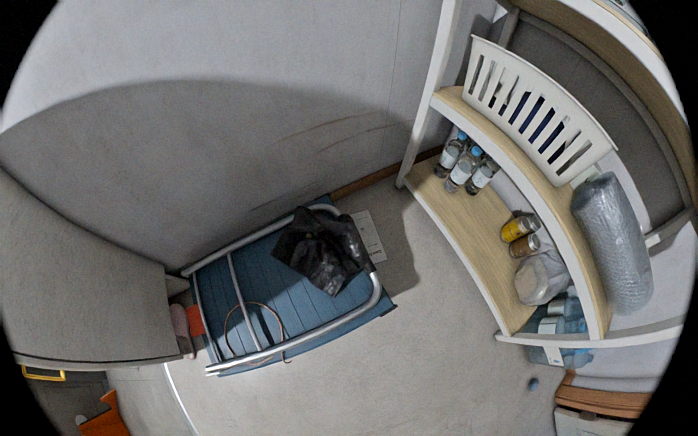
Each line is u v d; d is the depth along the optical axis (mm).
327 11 168
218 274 454
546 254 413
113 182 162
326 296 426
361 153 553
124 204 211
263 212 549
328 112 368
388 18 204
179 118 197
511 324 356
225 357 340
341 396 387
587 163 103
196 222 409
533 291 388
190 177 301
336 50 244
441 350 435
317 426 325
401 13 196
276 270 460
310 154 453
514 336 326
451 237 527
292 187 526
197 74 162
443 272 560
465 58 340
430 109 380
